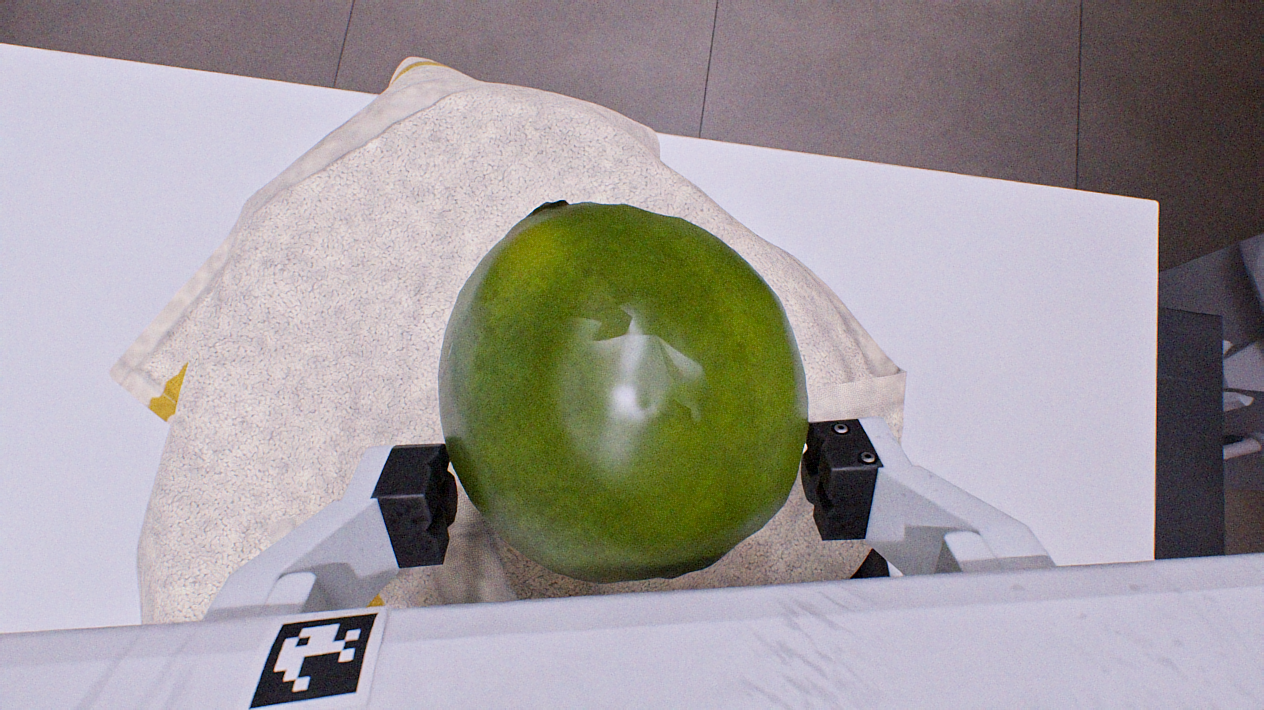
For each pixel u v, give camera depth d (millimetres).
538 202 229
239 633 85
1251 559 88
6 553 283
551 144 231
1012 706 72
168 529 210
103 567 282
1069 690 73
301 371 217
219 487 211
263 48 1108
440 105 235
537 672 78
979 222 309
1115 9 1119
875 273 305
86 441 292
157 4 1123
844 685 75
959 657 77
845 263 305
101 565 283
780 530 222
